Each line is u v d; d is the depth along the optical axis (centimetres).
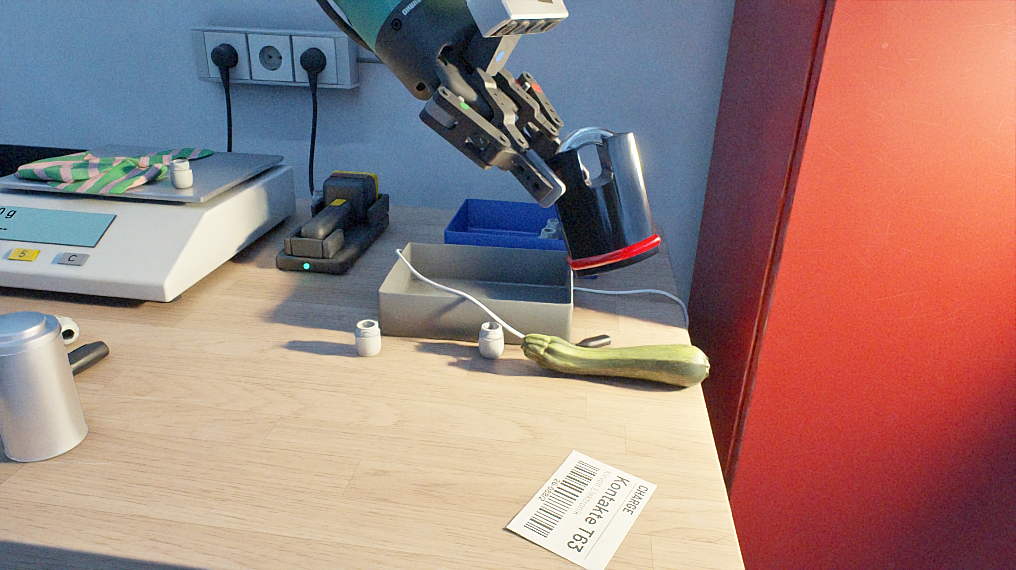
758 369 71.7
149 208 78.8
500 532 45.1
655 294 81.4
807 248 65.8
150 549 42.8
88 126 122.9
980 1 55.7
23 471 49.0
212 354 65.1
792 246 66.0
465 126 43.7
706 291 101.7
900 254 64.8
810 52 61.3
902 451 73.1
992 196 61.6
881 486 75.2
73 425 51.3
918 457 73.2
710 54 103.6
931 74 58.4
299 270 84.1
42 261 74.0
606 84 107.5
